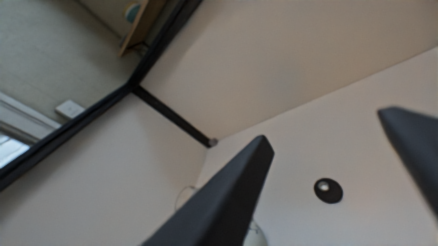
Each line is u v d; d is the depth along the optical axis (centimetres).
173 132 77.8
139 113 69.1
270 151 6.8
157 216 56.7
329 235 29.7
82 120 50.6
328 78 51.6
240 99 65.3
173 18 45.0
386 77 43.9
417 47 41.1
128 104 67.3
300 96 58.4
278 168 48.0
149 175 60.8
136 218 52.0
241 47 50.5
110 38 124.8
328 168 38.0
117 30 128.3
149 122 70.7
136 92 71.0
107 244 44.6
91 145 51.8
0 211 34.8
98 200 47.2
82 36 109.2
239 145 71.1
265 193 45.2
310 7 40.0
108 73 111.3
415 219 24.2
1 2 85.1
